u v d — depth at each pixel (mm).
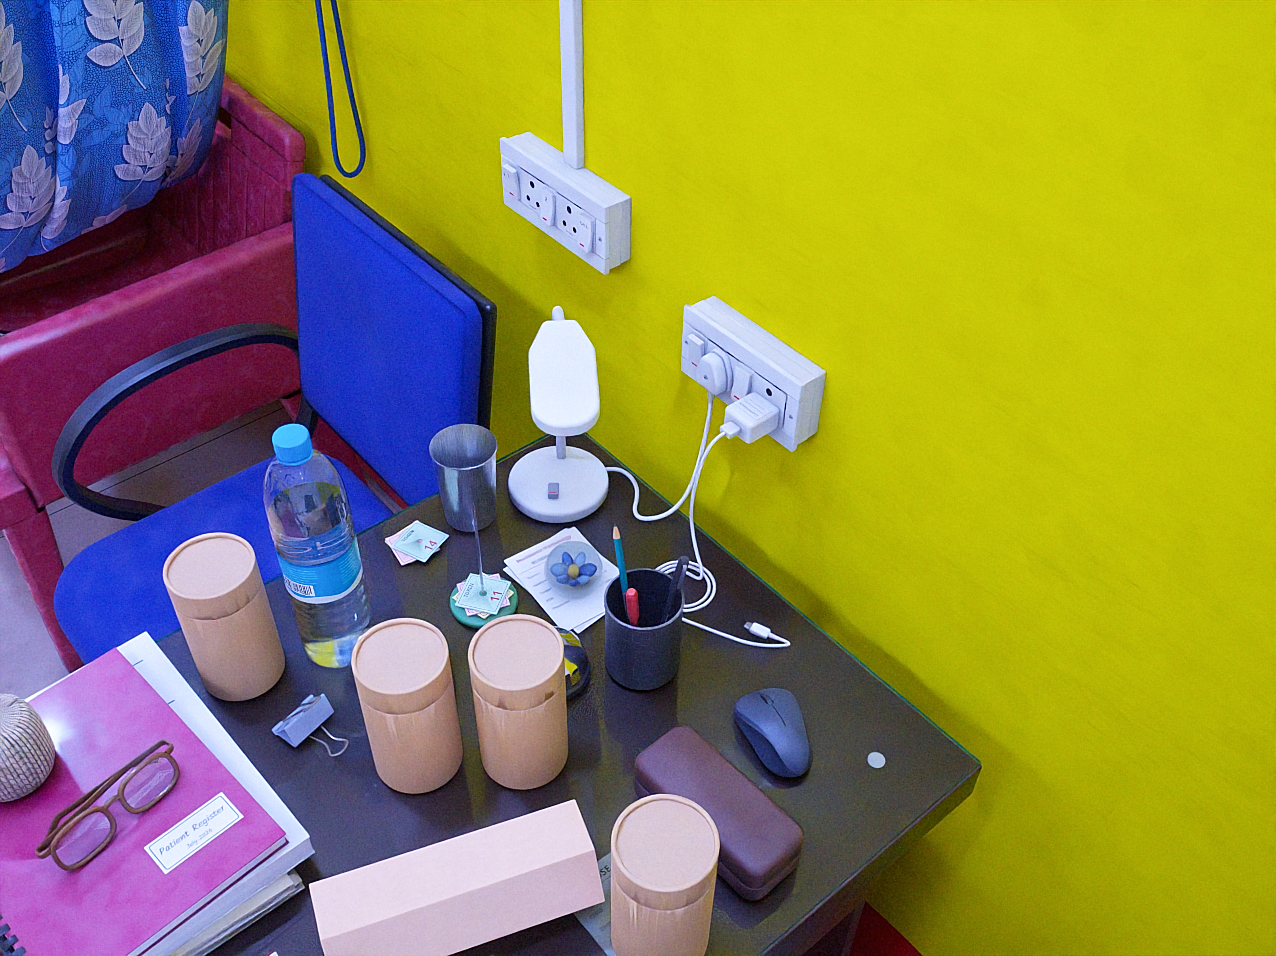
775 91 1123
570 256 1533
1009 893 1404
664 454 1570
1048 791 1267
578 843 1012
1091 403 1000
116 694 1134
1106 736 1162
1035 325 1009
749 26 1112
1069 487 1059
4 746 1007
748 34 1117
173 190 2315
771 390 1260
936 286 1076
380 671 1056
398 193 1837
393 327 1556
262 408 2689
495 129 1537
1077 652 1142
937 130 998
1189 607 1014
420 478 1636
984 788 1352
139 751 1090
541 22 1359
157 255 2381
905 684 1381
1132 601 1061
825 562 1397
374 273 1553
